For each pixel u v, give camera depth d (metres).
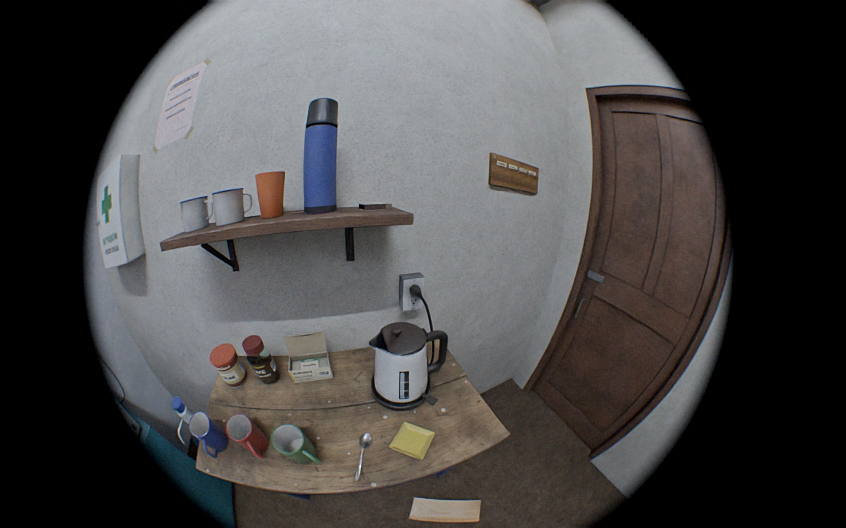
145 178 0.201
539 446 0.697
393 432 0.385
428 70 0.450
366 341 0.706
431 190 0.599
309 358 0.560
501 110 0.573
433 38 0.398
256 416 0.334
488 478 0.584
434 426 0.403
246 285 0.492
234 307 0.493
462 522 0.330
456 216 0.658
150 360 0.315
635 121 0.336
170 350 0.389
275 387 0.454
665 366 0.252
